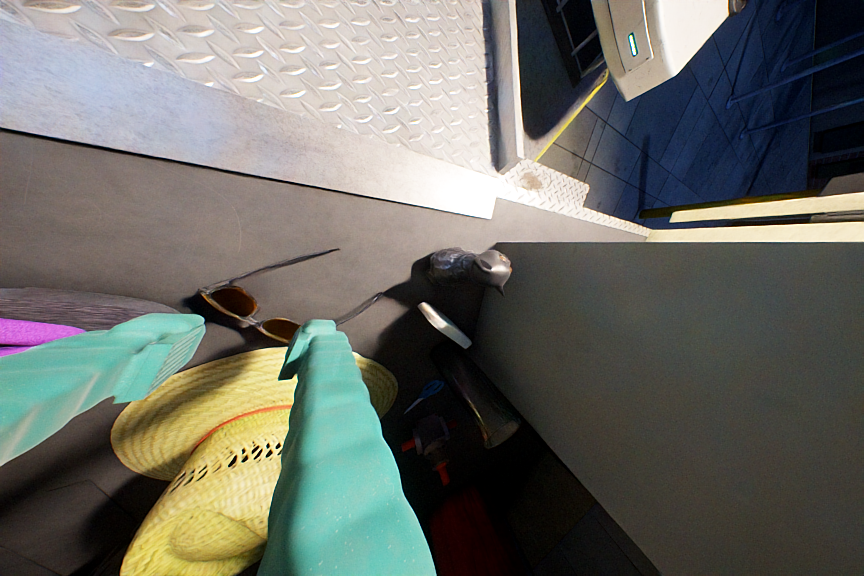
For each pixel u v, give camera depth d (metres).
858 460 0.091
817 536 0.100
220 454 0.192
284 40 0.175
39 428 0.054
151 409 0.215
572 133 0.973
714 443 0.130
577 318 0.214
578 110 0.631
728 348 0.124
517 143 0.260
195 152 0.160
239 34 0.160
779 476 0.109
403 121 0.225
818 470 0.100
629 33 0.309
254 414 0.234
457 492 0.770
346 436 0.058
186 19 0.146
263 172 0.182
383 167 0.222
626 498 0.176
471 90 0.277
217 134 0.161
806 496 0.102
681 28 0.307
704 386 0.133
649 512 0.161
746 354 0.118
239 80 0.159
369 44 0.211
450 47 0.263
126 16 0.133
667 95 1.166
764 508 0.114
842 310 0.094
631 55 0.332
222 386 0.230
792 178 3.499
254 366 0.242
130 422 0.214
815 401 0.100
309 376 0.087
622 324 0.176
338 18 0.197
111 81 0.132
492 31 0.302
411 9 0.238
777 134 2.251
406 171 0.234
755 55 1.400
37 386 0.053
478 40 0.289
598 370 0.195
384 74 0.217
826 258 0.097
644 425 0.163
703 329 0.133
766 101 1.779
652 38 0.306
